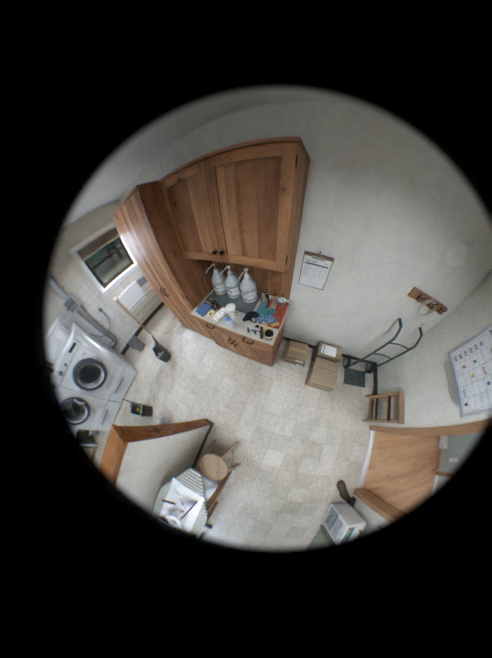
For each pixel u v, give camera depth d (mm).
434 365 629
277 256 608
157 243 540
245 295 1107
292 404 1378
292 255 724
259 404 1358
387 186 305
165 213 479
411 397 758
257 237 560
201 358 1665
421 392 663
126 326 1436
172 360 1568
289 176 296
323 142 242
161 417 1002
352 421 1195
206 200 425
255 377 1579
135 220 397
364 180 340
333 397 1428
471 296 315
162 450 365
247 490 611
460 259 279
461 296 405
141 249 628
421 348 863
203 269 1076
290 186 328
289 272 1000
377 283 785
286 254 584
